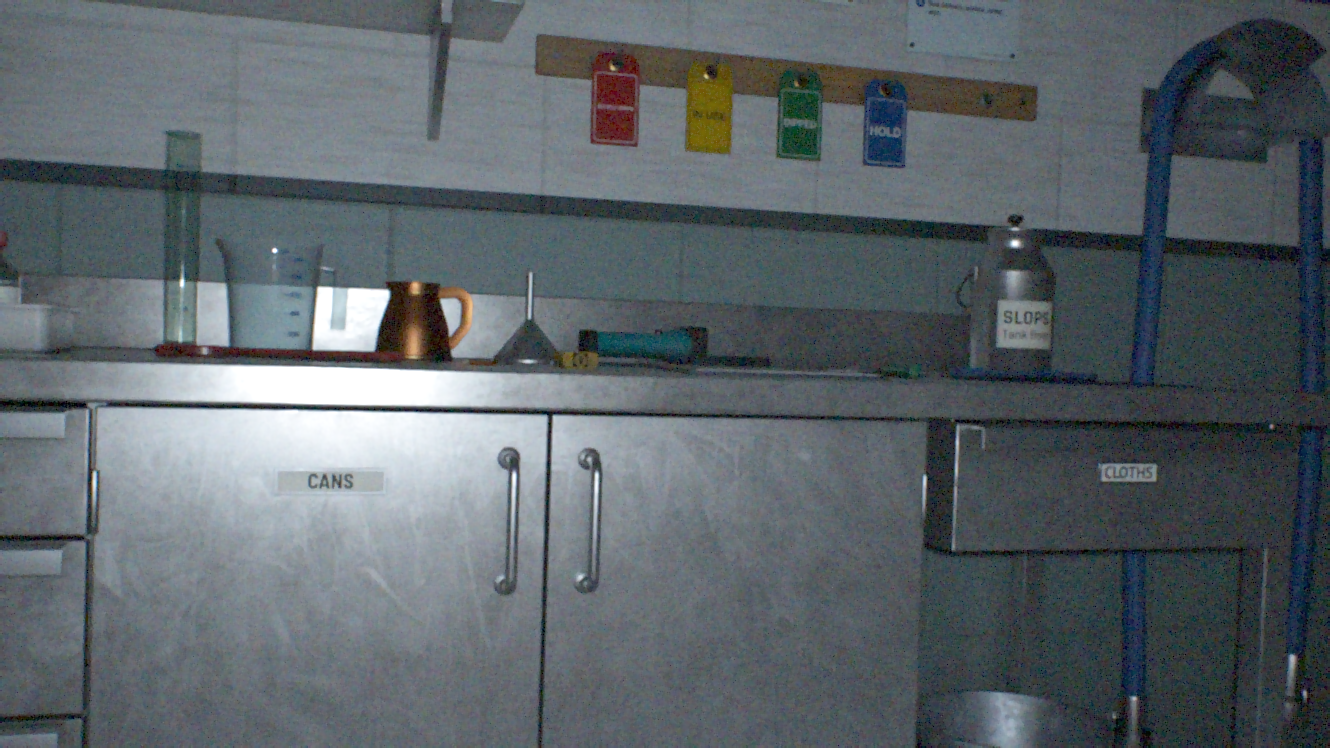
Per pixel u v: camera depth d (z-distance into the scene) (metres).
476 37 1.797
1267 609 1.513
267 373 1.141
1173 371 2.170
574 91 1.861
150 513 1.140
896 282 2.017
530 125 1.844
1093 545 1.419
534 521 1.239
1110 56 2.114
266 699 1.174
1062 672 2.127
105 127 1.685
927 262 2.032
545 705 1.248
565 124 1.859
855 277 1.997
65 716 1.134
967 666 2.076
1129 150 2.131
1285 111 2.147
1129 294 2.140
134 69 1.692
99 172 1.684
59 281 1.653
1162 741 2.188
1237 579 2.221
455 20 1.706
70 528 1.122
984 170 2.055
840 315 1.966
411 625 1.209
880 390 1.312
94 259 1.686
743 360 1.625
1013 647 2.053
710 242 1.928
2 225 1.654
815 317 1.955
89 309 1.664
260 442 1.165
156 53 1.699
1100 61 2.109
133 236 1.699
